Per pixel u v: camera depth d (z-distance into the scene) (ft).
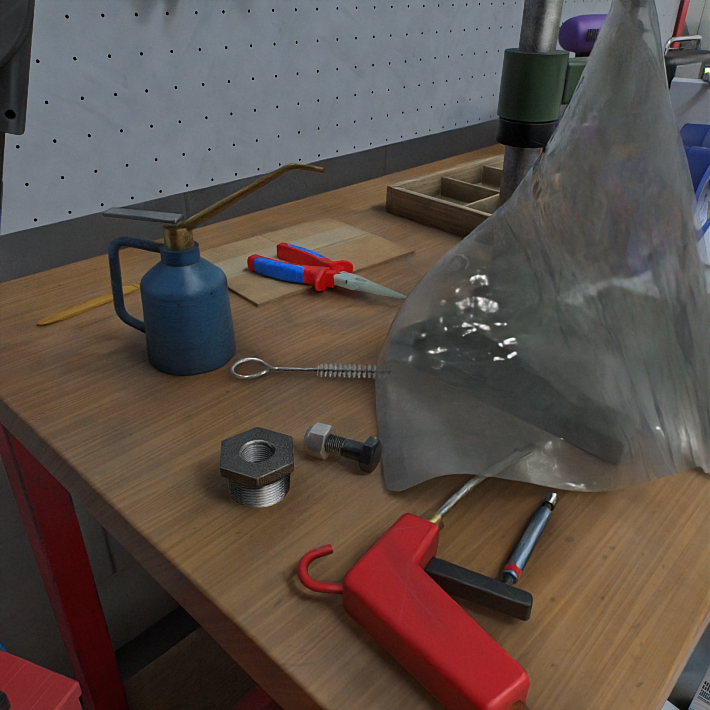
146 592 4.371
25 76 0.677
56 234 3.051
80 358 1.916
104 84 2.280
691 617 1.180
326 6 2.858
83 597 2.848
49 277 2.407
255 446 1.433
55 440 1.583
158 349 1.821
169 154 2.561
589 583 1.241
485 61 3.849
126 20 2.256
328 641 1.123
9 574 3.532
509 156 1.854
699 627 1.166
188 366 1.827
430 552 1.229
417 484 1.472
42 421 1.648
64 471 1.565
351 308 2.234
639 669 1.089
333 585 1.161
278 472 1.358
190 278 1.748
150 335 1.821
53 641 3.930
